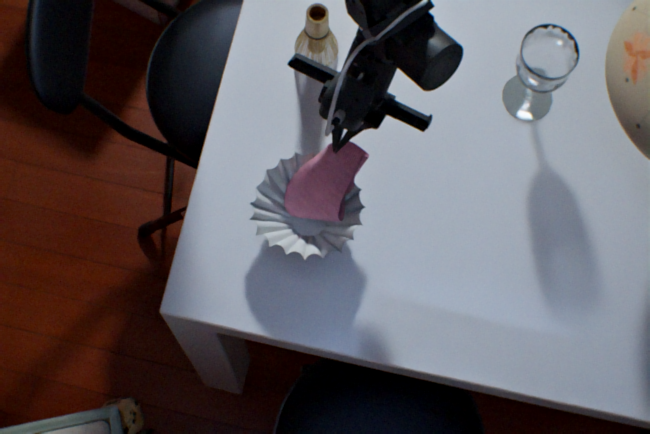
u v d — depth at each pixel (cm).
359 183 146.9
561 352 141.6
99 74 225.3
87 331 212.2
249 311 142.5
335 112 121.7
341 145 135.3
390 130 148.7
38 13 154.5
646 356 141.6
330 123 117.4
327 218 142.0
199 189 146.4
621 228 145.8
